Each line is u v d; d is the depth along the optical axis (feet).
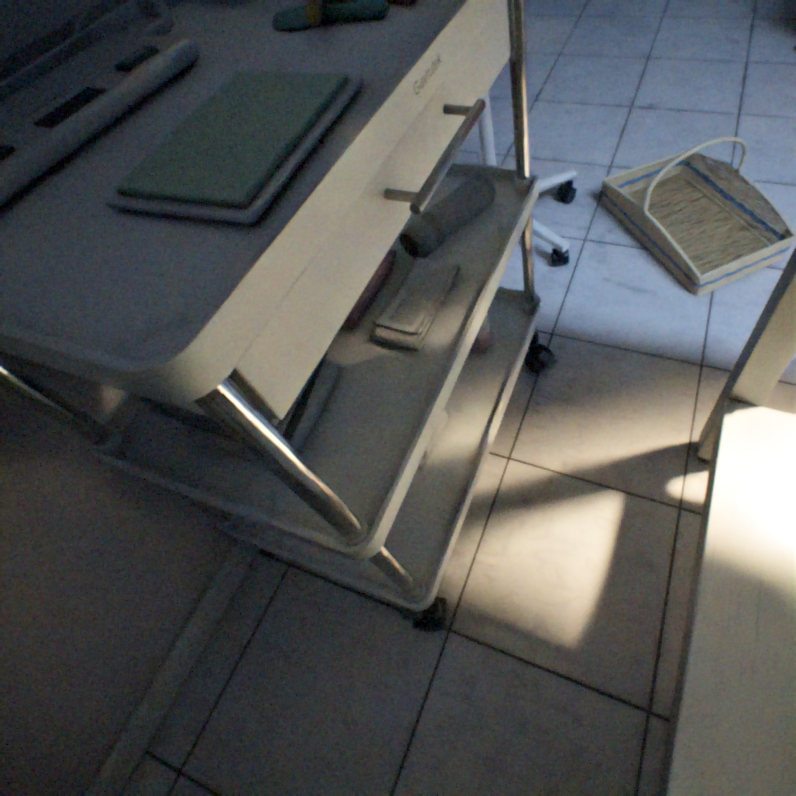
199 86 1.473
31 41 1.437
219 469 1.910
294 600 3.098
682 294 4.041
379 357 2.113
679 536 3.017
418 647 2.865
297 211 0.954
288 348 1.141
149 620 2.687
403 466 1.739
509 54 2.016
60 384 2.006
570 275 4.312
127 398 2.083
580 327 3.987
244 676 2.898
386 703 2.734
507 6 1.925
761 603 2.098
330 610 3.038
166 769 2.696
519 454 3.446
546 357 3.661
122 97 1.382
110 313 0.964
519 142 2.364
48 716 2.272
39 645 2.161
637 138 5.280
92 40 1.681
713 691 1.954
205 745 2.734
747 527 2.271
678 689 2.062
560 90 6.007
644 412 3.502
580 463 3.354
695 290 3.975
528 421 3.579
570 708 2.615
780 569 2.159
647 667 2.671
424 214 2.353
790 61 5.727
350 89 1.283
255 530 2.725
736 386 2.539
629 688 2.630
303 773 2.609
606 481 3.263
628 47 6.376
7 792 2.173
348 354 2.144
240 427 1.004
